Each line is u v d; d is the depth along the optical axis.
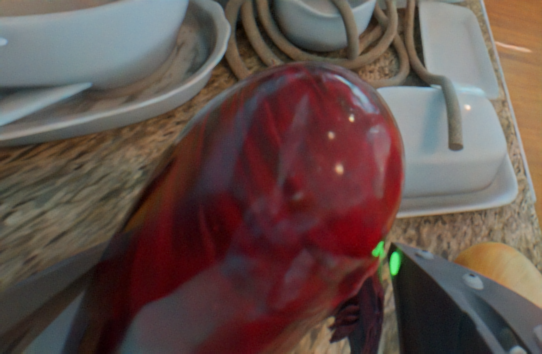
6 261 0.210
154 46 0.225
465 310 0.072
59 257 0.210
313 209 0.077
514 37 2.113
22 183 0.227
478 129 0.274
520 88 1.765
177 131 0.253
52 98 0.205
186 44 0.303
